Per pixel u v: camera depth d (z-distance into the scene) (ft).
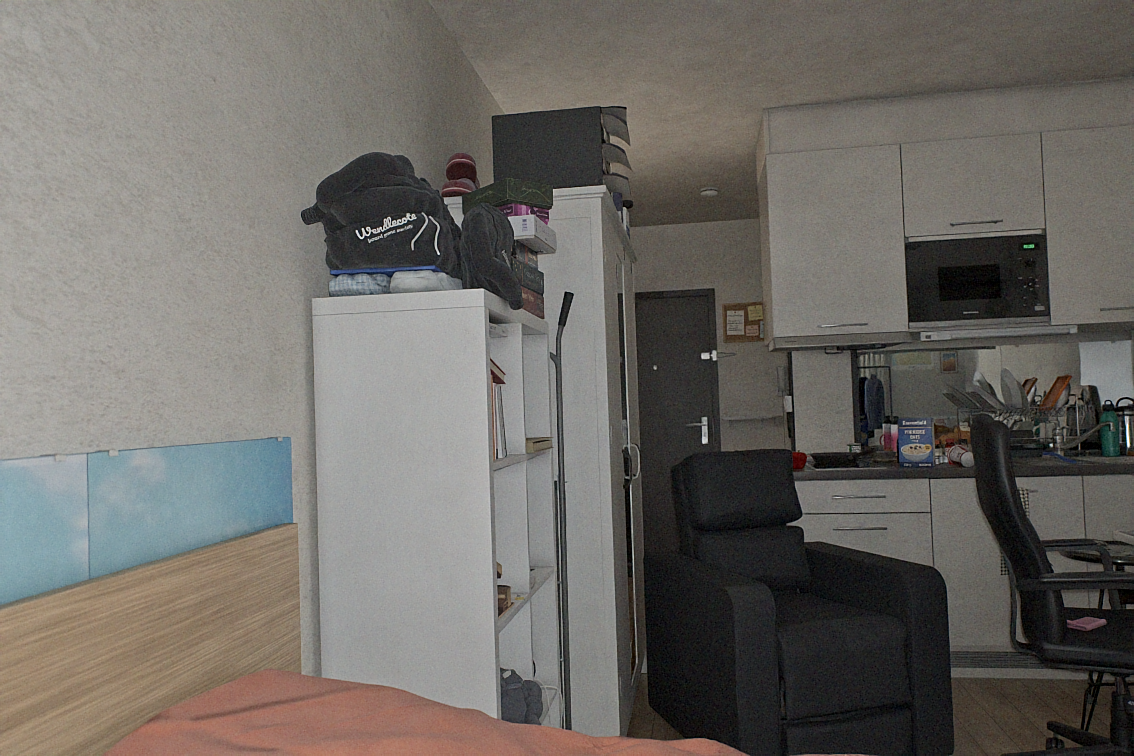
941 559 11.742
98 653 3.674
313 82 6.385
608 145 8.792
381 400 6.004
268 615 5.098
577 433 8.715
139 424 4.263
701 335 21.090
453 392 5.921
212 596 4.532
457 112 10.290
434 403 5.941
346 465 6.034
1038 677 11.674
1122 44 11.120
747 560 10.617
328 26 6.691
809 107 12.982
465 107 10.664
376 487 5.994
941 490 11.764
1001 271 12.433
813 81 12.044
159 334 4.449
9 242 3.500
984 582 11.646
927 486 11.795
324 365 6.079
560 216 8.779
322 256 6.423
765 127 13.055
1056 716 10.325
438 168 9.434
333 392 6.063
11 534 3.371
